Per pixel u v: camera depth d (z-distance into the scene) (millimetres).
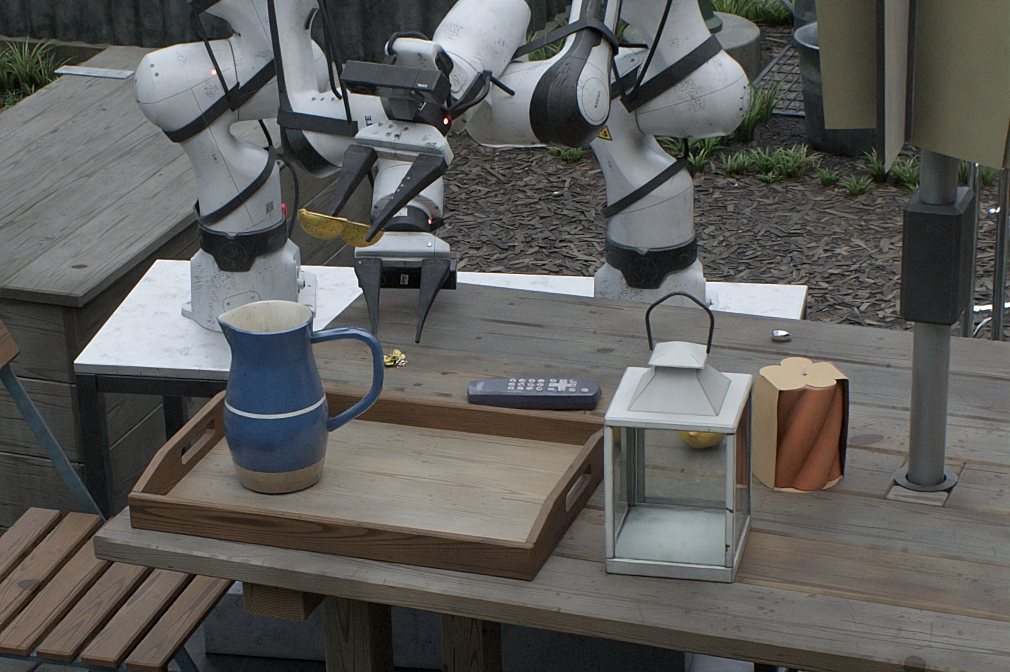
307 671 3862
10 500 4250
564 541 2890
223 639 3905
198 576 3475
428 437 3121
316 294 3857
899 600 2738
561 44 6892
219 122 3640
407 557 2854
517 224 5851
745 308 3747
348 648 3130
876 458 3033
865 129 6101
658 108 3490
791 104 6482
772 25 7060
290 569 2868
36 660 3341
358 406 2995
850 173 6038
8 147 4642
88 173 4503
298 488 3004
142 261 4232
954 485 2963
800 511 2926
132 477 4294
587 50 3093
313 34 6631
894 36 2697
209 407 3109
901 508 2920
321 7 3384
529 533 2817
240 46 3627
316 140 3457
